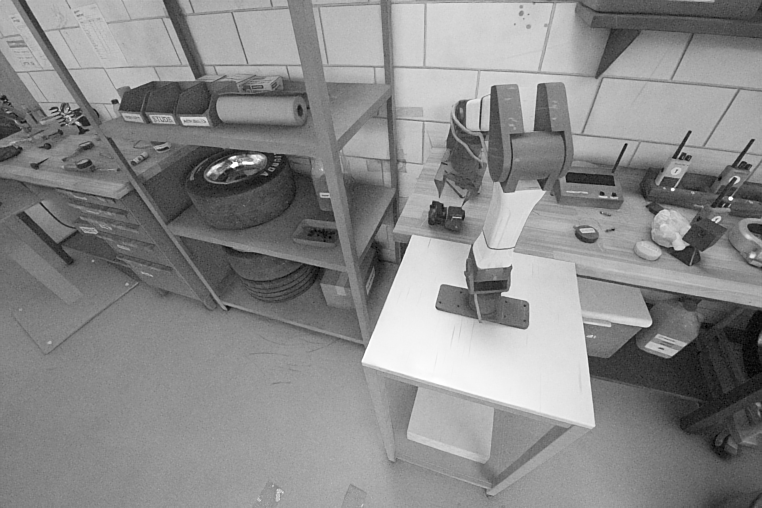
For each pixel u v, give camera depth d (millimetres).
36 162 1445
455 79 1113
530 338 618
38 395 1479
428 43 1059
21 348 1685
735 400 1017
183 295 1934
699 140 995
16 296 1987
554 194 1012
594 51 930
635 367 1266
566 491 1132
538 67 1008
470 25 986
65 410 1423
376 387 674
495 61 1035
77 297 1921
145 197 1252
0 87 1967
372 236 1277
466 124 581
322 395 1449
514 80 1056
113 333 1744
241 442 1312
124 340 1707
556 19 907
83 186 1230
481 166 738
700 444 1204
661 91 942
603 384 1414
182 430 1352
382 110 1279
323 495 1165
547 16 909
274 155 1390
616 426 1281
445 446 1084
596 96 1012
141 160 1351
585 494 1120
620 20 652
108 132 1045
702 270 749
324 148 810
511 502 1120
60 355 1647
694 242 731
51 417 1398
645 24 642
